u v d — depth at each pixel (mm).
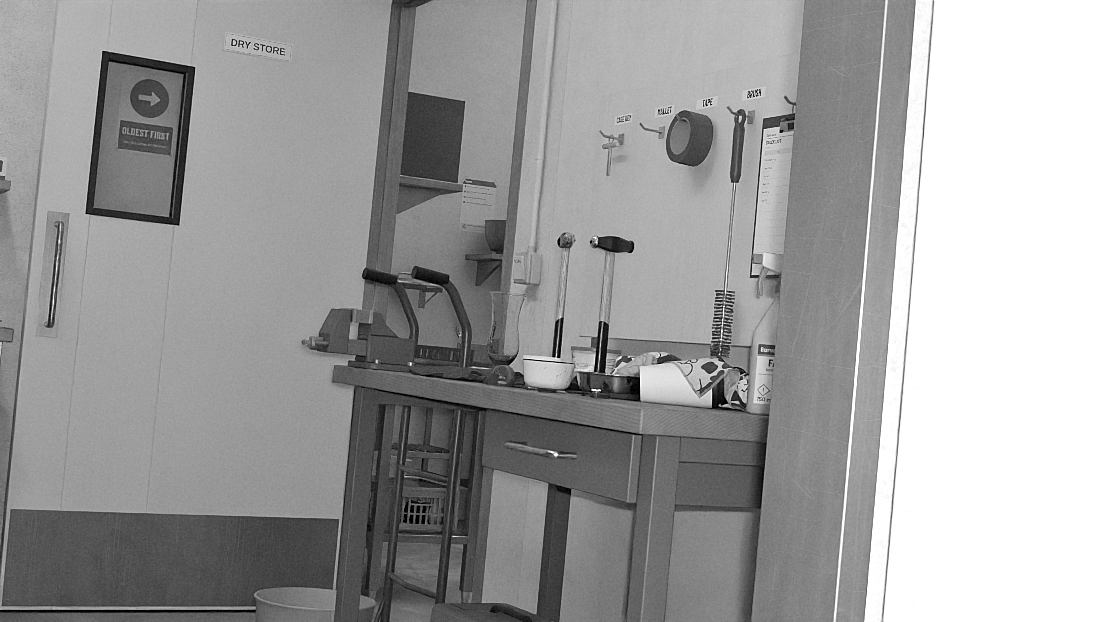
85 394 4885
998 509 998
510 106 8762
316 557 5305
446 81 8580
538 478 2605
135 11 4945
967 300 1034
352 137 5348
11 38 4953
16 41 4960
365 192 5377
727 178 3248
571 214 4048
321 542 5313
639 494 2338
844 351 1164
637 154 3603
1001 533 995
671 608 3427
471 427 8674
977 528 1010
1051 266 983
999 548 995
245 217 5152
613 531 3691
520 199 4337
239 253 5143
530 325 4202
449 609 3413
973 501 1015
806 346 1208
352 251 5356
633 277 3564
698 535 3359
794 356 1220
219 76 5095
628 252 3271
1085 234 965
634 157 3614
